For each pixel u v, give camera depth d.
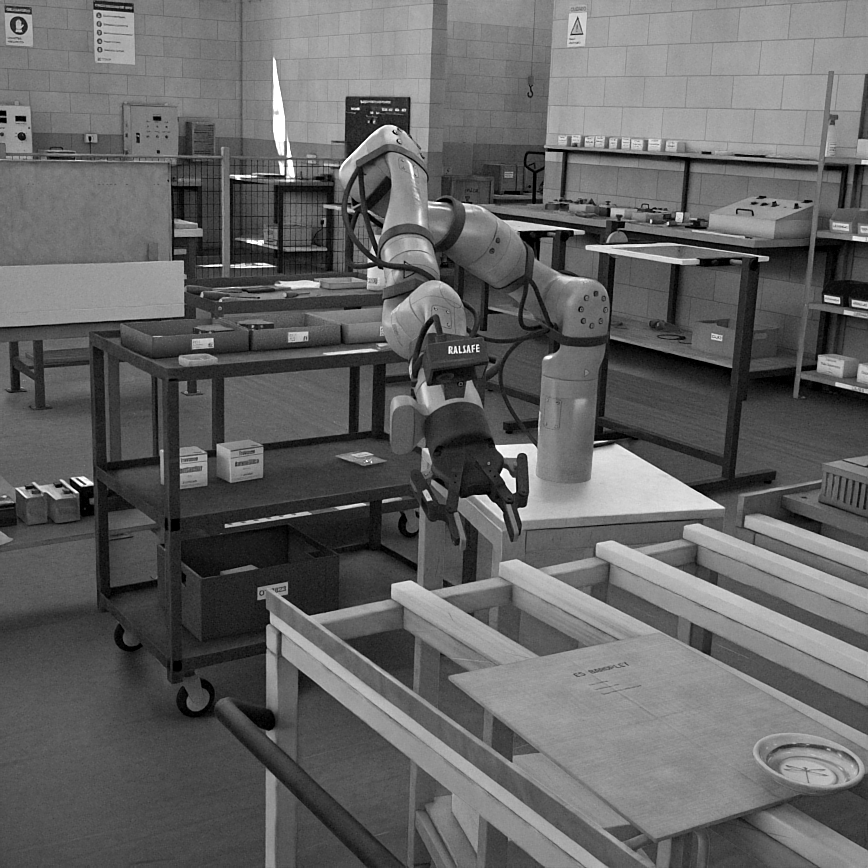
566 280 1.991
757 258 5.213
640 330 8.206
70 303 3.622
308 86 12.257
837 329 7.256
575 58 8.945
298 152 12.572
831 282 7.020
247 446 3.335
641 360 8.149
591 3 8.745
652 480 2.075
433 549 2.238
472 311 1.547
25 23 12.135
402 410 1.421
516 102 15.495
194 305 4.014
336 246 12.127
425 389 1.459
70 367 7.273
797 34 7.303
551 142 9.265
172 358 3.075
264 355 3.156
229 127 13.517
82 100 12.598
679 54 8.100
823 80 7.185
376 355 3.146
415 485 1.392
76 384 6.835
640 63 8.405
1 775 2.831
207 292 4.111
